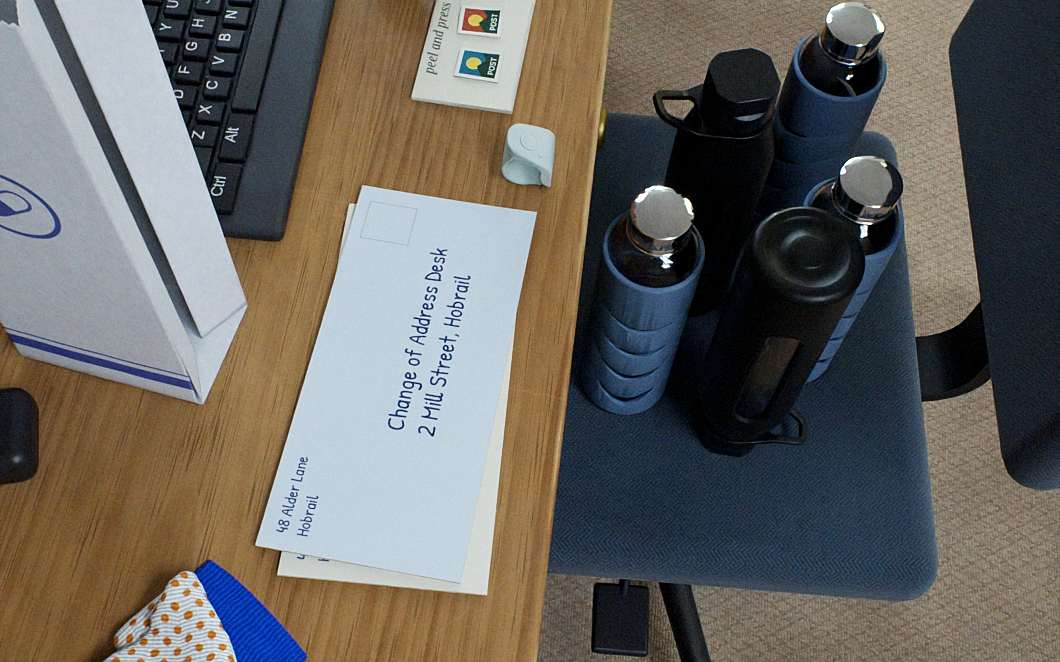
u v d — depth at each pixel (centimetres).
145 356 59.4
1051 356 75.4
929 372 107.4
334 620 57.8
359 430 62.3
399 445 61.9
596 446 96.4
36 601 57.9
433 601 58.4
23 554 59.0
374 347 64.7
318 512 60.0
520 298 66.9
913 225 160.0
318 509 60.1
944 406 147.0
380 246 67.8
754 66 80.6
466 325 65.5
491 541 59.8
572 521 93.2
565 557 93.1
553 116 73.3
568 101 73.9
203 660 55.1
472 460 61.6
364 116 72.9
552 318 66.4
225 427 62.6
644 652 98.0
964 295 154.8
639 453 96.2
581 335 101.4
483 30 75.9
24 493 60.5
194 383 61.5
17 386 63.4
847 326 91.5
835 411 98.5
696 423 97.7
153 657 55.5
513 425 63.1
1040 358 76.8
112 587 58.3
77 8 43.7
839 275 72.8
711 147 83.3
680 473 95.5
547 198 70.3
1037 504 141.0
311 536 59.4
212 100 71.6
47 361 63.2
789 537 93.1
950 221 160.4
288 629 57.5
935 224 160.1
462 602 58.4
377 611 58.1
